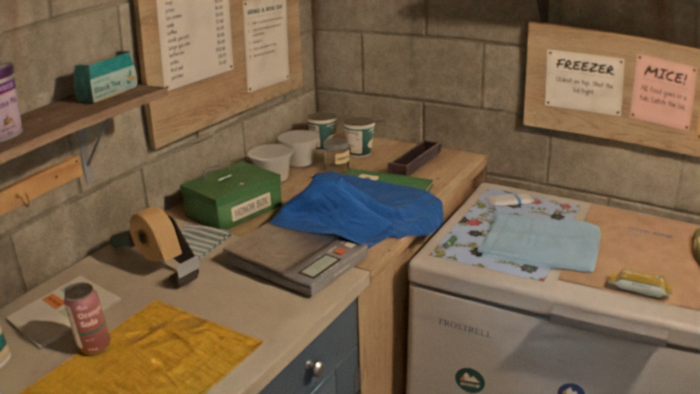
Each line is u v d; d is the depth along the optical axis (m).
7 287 1.170
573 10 1.546
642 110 1.520
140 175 1.482
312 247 1.269
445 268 1.358
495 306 1.325
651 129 1.525
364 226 1.408
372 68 1.944
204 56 1.530
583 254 1.350
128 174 1.442
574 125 1.643
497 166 1.852
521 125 1.760
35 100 1.158
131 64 1.218
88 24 1.234
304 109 2.051
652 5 1.419
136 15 1.319
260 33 1.706
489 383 1.408
